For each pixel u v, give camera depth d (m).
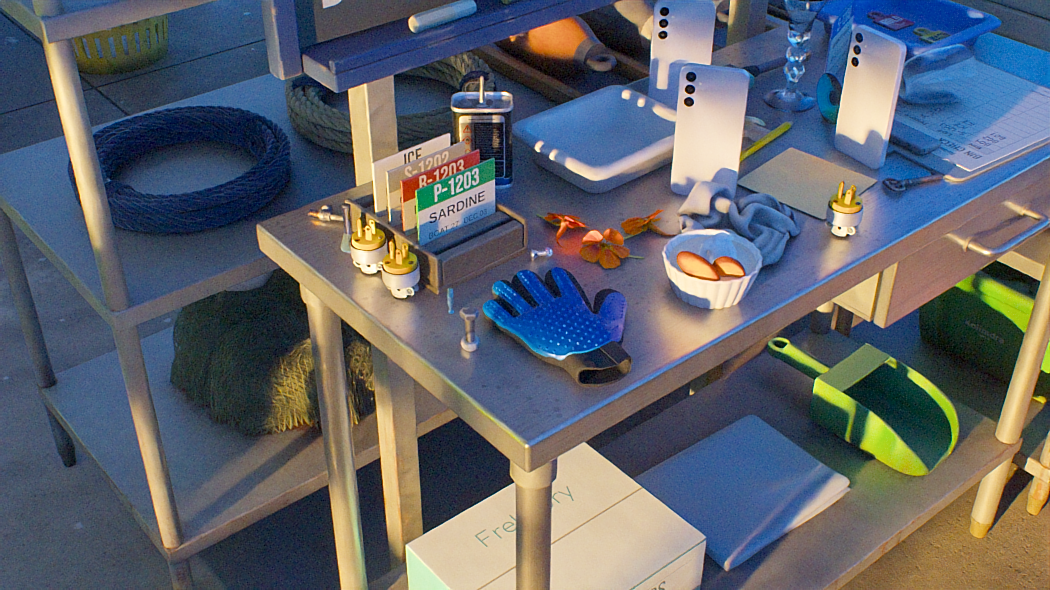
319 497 2.278
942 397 2.041
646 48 2.292
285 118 2.118
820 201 1.445
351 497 1.634
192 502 1.987
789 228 1.373
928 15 1.889
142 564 2.142
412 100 2.177
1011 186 1.512
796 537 1.879
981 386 2.359
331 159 1.995
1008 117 1.620
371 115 1.520
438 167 1.305
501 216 1.346
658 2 1.531
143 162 1.986
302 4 1.357
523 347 1.214
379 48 1.361
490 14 1.444
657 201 1.451
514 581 1.650
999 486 2.115
